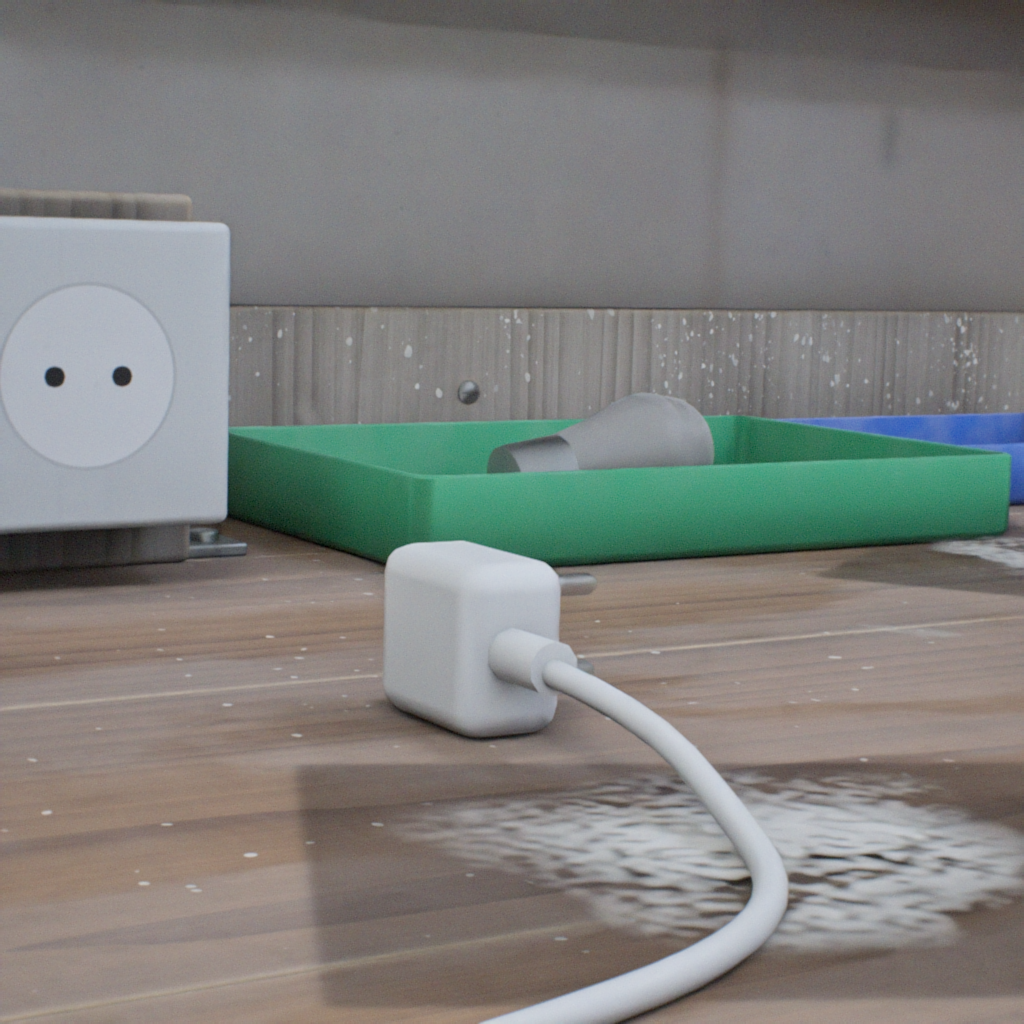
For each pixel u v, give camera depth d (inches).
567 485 26.41
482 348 36.06
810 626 23.07
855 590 25.53
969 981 12.11
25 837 14.38
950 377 41.46
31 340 22.92
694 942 12.64
